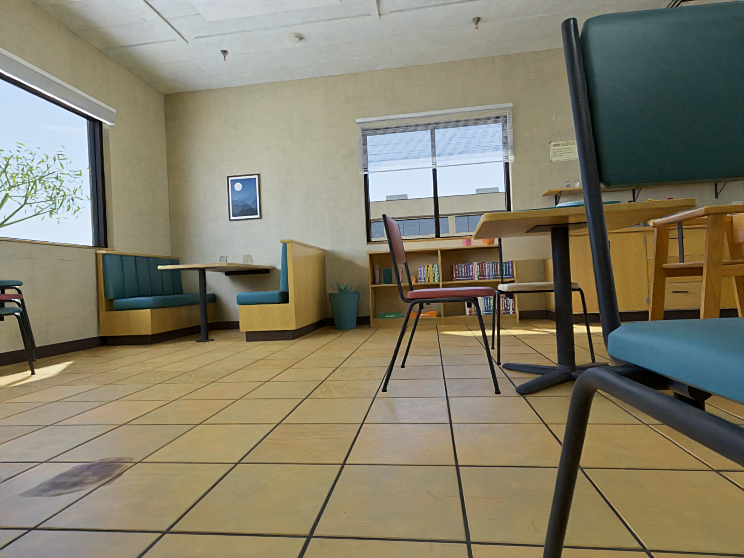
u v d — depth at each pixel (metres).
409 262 4.623
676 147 0.463
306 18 3.737
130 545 0.794
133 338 3.862
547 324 3.926
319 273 4.494
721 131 0.463
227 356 2.944
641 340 0.336
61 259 3.542
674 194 4.280
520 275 4.481
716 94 0.472
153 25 3.746
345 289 4.337
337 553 0.738
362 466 1.079
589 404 0.389
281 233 4.843
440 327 4.086
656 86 0.479
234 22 3.749
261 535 0.805
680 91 0.475
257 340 3.701
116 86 4.281
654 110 0.473
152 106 4.829
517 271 4.485
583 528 0.778
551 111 4.443
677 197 4.276
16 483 1.088
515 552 0.719
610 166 0.465
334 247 4.758
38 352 3.295
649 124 0.471
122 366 2.750
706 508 0.828
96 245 4.113
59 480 1.088
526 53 4.480
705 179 0.459
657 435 1.195
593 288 3.836
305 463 1.118
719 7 0.492
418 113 4.572
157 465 1.150
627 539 0.742
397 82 4.666
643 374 0.342
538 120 4.461
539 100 4.460
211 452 1.222
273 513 0.877
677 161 0.460
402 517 0.839
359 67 4.619
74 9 3.503
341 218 4.748
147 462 1.179
